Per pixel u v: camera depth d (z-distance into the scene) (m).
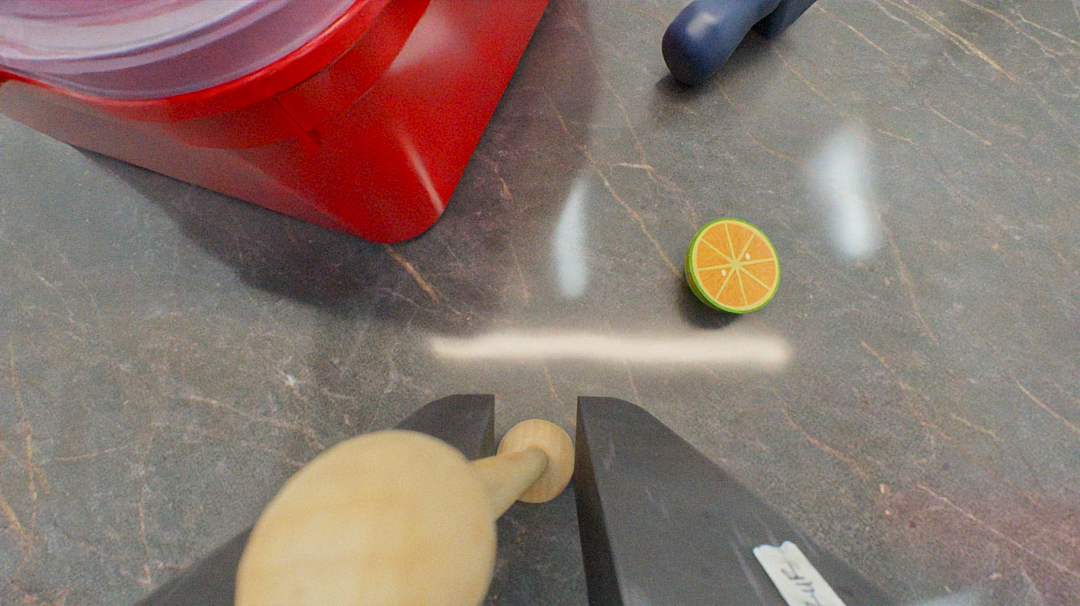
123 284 0.150
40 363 0.142
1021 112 0.145
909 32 0.161
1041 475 0.109
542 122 0.160
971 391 0.117
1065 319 0.121
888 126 0.148
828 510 0.110
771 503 0.112
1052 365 0.118
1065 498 0.107
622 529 0.052
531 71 0.169
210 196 0.160
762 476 0.114
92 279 0.151
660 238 0.140
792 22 0.156
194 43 0.058
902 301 0.127
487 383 0.128
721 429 0.119
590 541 0.067
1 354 0.144
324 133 0.085
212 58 0.060
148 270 0.151
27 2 0.166
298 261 0.147
